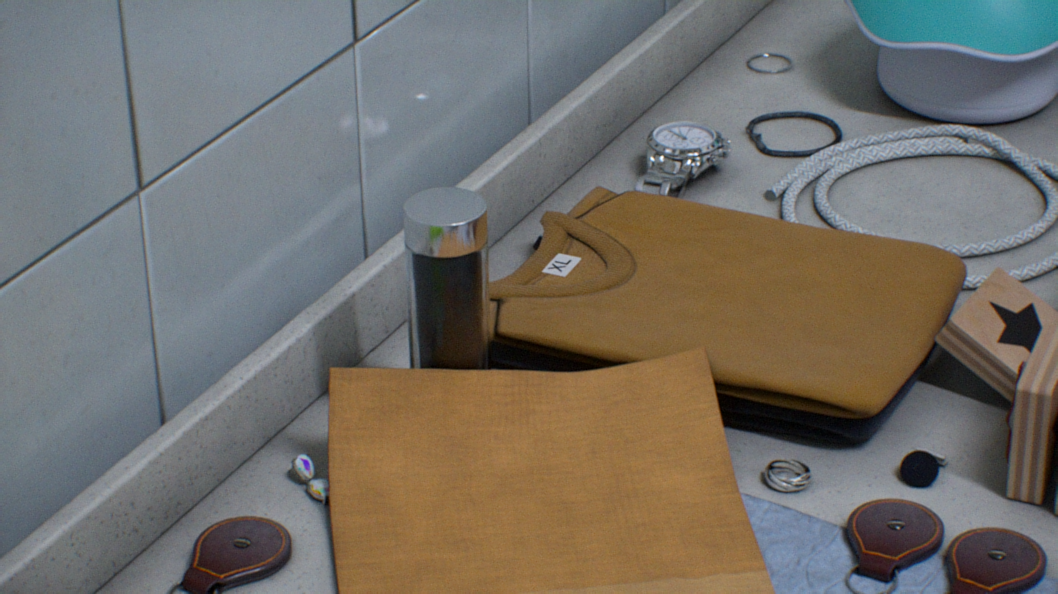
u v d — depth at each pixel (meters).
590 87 1.607
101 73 1.182
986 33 1.599
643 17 1.732
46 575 1.177
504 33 1.548
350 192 1.421
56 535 1.178
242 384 1.297
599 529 1.253
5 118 1.125
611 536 1.248
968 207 1.562
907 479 1.292
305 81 1.351
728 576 1.217
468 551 1.237
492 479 1.288
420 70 1.462
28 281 1.168
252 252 1.341
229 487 1.299
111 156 1.205
